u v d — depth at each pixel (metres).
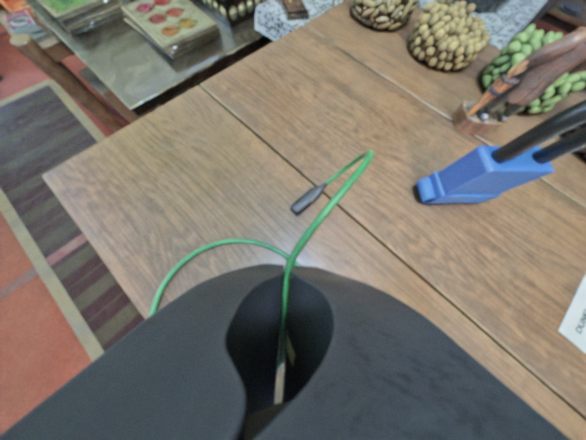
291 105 0.188
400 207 0.156
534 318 0.133
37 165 0.976
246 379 0.054
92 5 0.487
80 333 0.746
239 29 0.541
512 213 0.159
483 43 0.193
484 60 0.224
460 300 0.134
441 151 0.177
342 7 0.248
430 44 0.199
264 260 0.138
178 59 0.489
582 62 0.127
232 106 0.184
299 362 0.067
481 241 0.150
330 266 0.138
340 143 0.175
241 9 0.524
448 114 0.193
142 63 0.479
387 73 0.209
